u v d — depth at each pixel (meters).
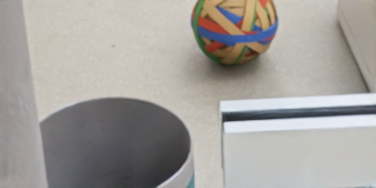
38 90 0.714
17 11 0.086
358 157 0.521
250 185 0.528
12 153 0.088
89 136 0.542
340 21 0.763
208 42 0.707
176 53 0.747
